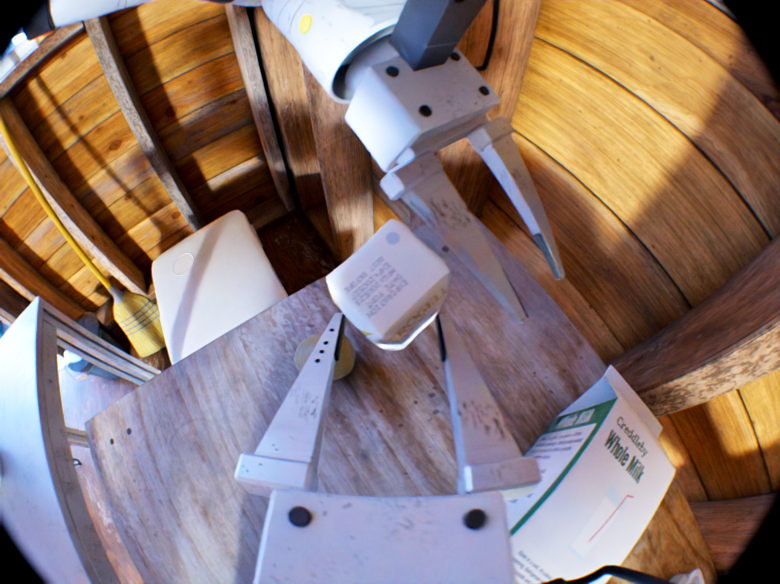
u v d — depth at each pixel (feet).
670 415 1.065
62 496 0.506
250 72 2.492
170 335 2.350
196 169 3.439
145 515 0.613
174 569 0.530
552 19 0.742
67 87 1.419
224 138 3.367
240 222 2.952
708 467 0.794
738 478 0.563
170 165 2.977
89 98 1.729
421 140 0.445
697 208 0.666
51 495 0.465
